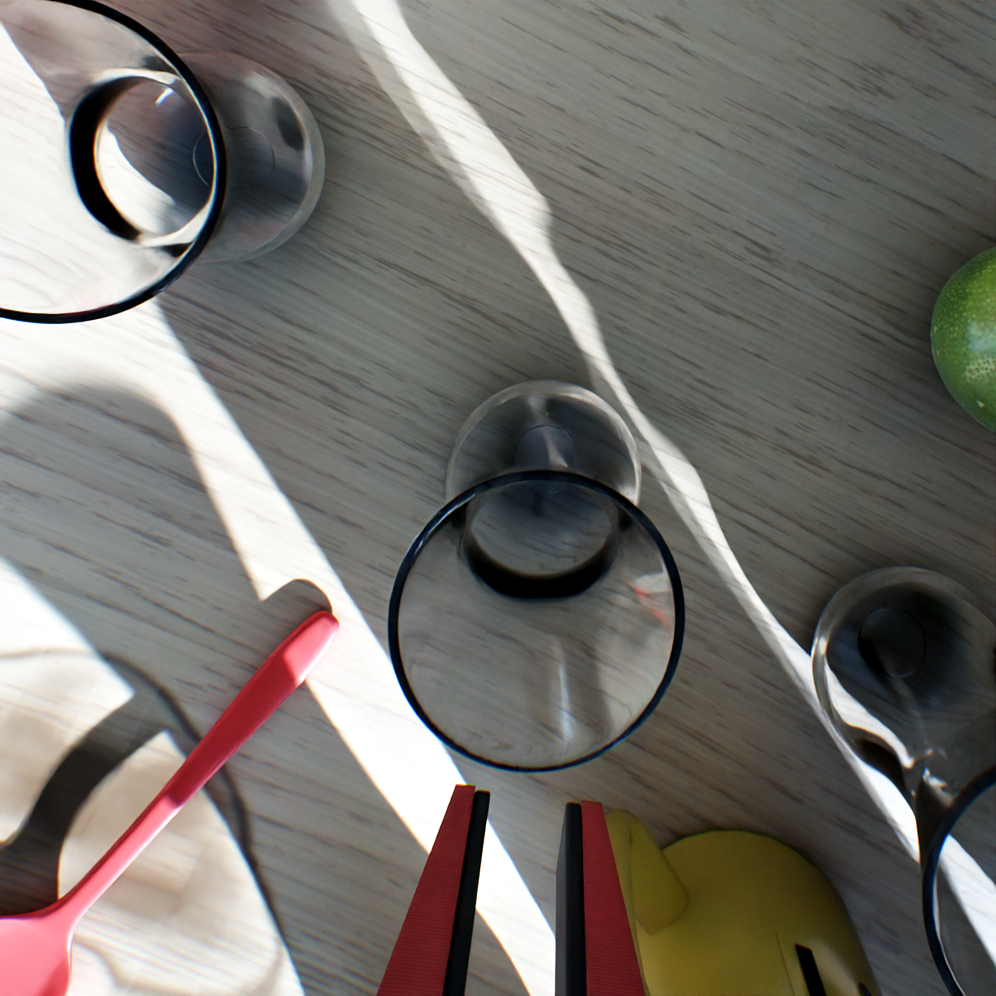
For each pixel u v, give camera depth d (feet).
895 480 0.894
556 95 0.840
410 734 0.898
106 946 0.904
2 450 0.852
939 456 0.893
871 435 0.888
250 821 0.899
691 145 0.850
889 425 0.888
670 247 0.860
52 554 0.864
